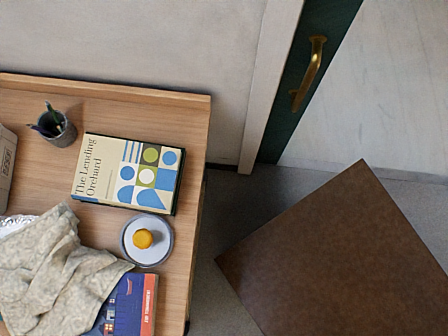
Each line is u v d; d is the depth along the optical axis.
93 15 0.885
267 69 0.999
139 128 1.234
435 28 2.255
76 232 1.127
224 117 1.402
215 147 1.769
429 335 1.584
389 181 2.125
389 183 2.124
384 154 2.147
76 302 1.073
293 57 1.057
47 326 1.128
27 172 1.212
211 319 2.019
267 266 1.623
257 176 2.127
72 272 1.070
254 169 2.133
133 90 1.178
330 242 1.638
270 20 0.802
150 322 1.086
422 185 2.123
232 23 0.856
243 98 1.228
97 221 1.191
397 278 1.617
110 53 1.046
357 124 2.171
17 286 1.057
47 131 1.158
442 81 2.209
